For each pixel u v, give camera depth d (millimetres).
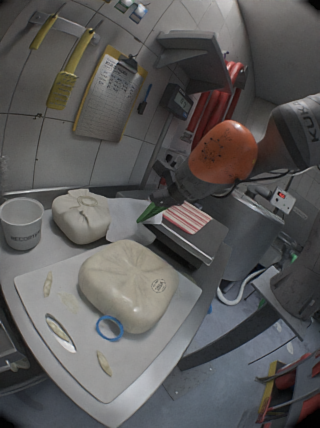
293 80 1011
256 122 2201
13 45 117
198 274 517
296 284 366
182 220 636
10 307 180
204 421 306
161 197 391
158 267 345
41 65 228
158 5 258
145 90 560
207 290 458
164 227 545
